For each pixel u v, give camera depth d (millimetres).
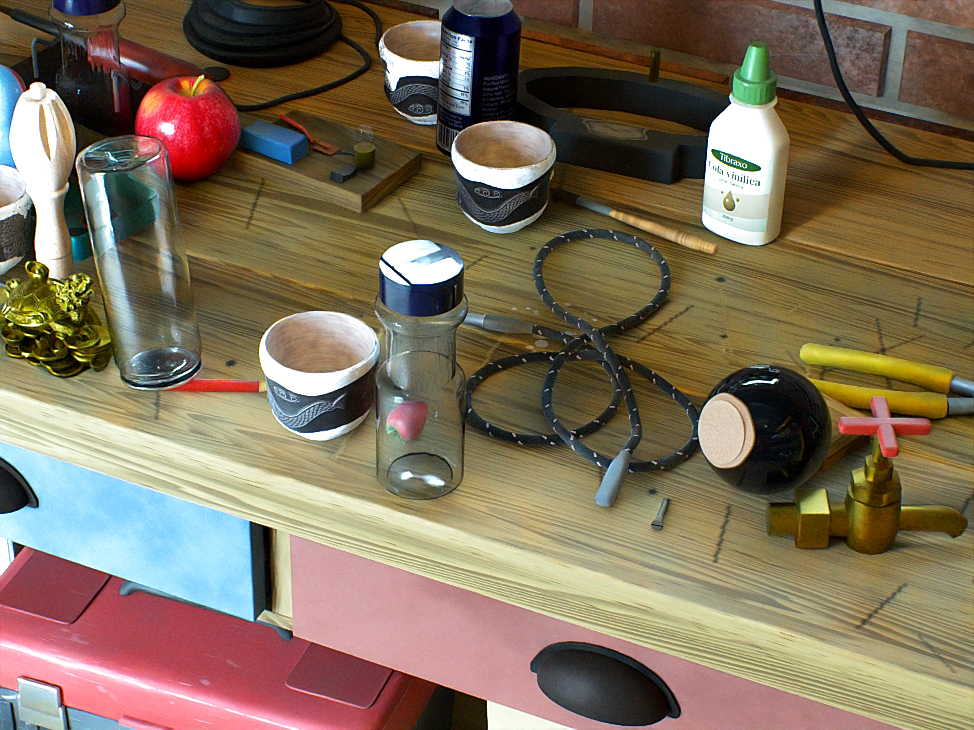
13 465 1652
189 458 1488
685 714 1497
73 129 1565
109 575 2084
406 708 1987
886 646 1343
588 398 1537
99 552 1661
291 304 1621
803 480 1429
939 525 1408
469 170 1658
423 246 1388
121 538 1643
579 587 1401
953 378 1542
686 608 1373
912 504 1451
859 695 1351
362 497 1446
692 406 1519
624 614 1397
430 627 1556
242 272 1653
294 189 1748
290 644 2017
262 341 1469
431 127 1829
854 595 1379
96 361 1546
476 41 1717
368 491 1451
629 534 1422
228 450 1483
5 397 1532
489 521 1429
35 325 1541
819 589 1383
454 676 1571
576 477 1467
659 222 1720
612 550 1409
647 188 1759
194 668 1989
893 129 1842
